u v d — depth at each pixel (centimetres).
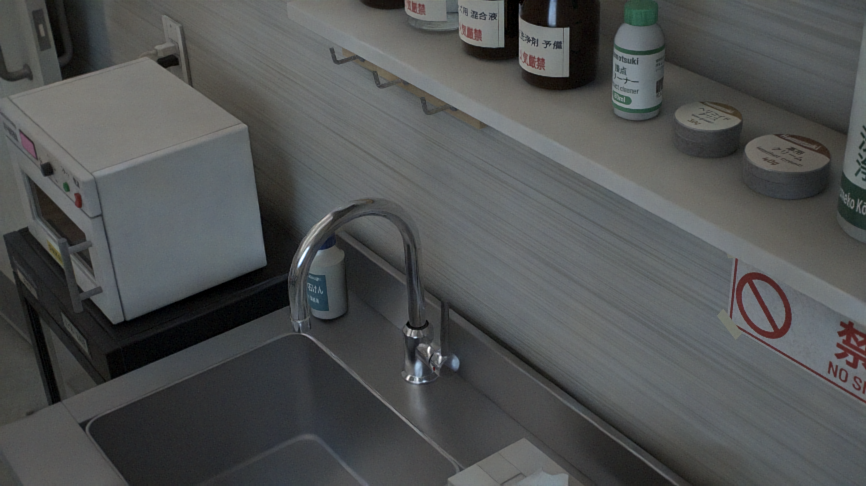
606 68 112.3
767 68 105.3
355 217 146.3
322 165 183.5
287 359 177.0
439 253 163.5
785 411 118.5
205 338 179.1
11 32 239.9
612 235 131.2
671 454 136.2
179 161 168.9
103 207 164.8
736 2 105.5
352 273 181.3
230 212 177.5
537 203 140.7
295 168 191.8
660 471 134.5
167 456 170.8
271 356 175.0
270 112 192.2
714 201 90.8
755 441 123.7
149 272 173.4
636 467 137.8
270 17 180.5
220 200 175.6
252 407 176.6
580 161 98.2
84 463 153.3
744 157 92.1
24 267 193.7
